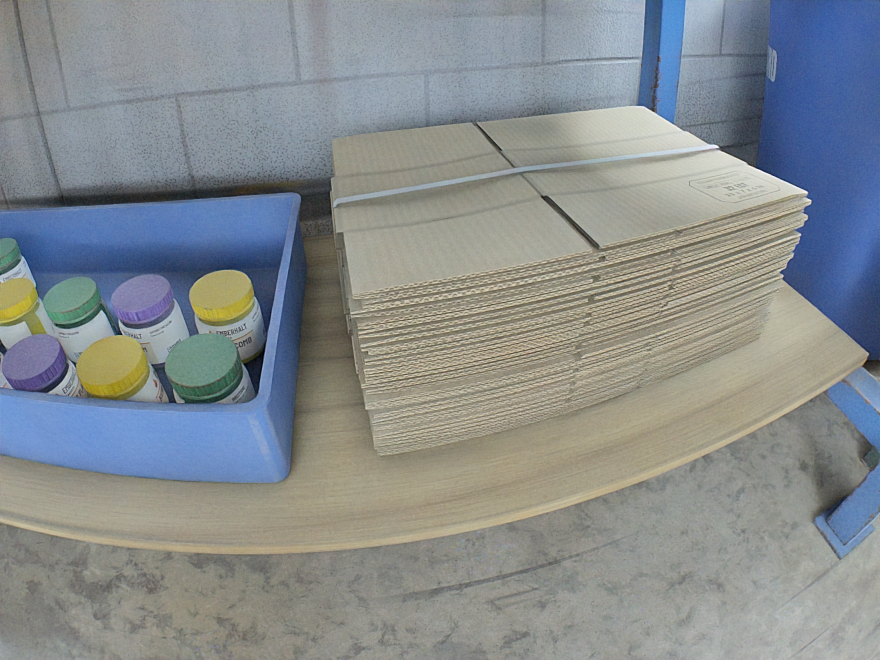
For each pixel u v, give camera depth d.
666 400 0.384
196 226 0.601
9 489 0.276
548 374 0.370
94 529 0.265
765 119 0.725
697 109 0.885
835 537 0.300
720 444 0.333
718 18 0.824
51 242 0.584
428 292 0.310
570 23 0.785
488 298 0.322
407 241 0.366
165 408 0.287
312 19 0.721
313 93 0.761
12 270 0.504
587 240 0.349
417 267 0.326
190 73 0.718
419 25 0.750
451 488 0.330
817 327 0.422
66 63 0.676
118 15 0.668
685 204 0.377
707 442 0.330
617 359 0.381
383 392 0.339
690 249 0.349
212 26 0.700
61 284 0.449
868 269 0.509
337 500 0.322
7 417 0.287
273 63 0.735
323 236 0.712
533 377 0.368
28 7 0.633
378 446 0.363
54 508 0.273
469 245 0.351
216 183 0.786
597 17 0.788
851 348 0.377
